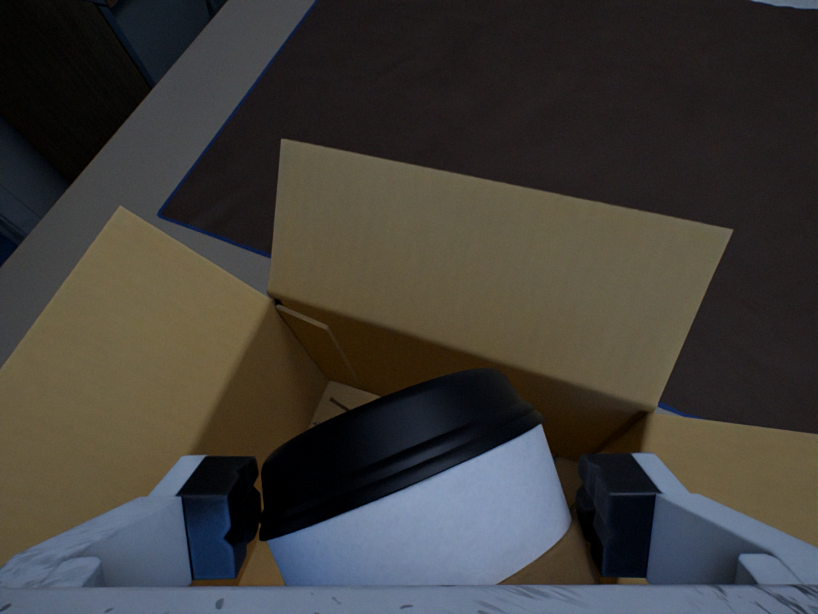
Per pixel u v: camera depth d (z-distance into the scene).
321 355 0.392
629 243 0.244
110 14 0.706
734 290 0.473
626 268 0.248
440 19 0.668
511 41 0.639
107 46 0.766
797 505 0.216
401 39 0.658
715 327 0.459
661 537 0.093
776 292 0.469
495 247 0.264
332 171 0.278
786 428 0.418
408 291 0.288
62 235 0.566
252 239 0.542
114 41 0.749
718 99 0.569
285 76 0.646
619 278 0.251
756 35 0.609
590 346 0.267
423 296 0.286
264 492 0.105
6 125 1.155
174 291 0.288
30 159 1.226
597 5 0.655
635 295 0.251
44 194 1.284
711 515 0.086
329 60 0.652
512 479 0.094
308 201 0.288
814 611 0.056
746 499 0.227
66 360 0.254
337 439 0.093
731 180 0.525
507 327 0.278
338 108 0.614
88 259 0.265
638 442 0.272
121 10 0.715
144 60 0.773
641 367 0.263
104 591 0.061
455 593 0.060
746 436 0.240
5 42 0.864
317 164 0.279
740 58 0.592
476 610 0.057
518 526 0.091
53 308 0.254
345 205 0.282
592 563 0.104
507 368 0.289
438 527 0.087
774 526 0.217
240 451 0.339
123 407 0.266
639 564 0.097
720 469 0.239
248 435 0.343
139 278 0.278
